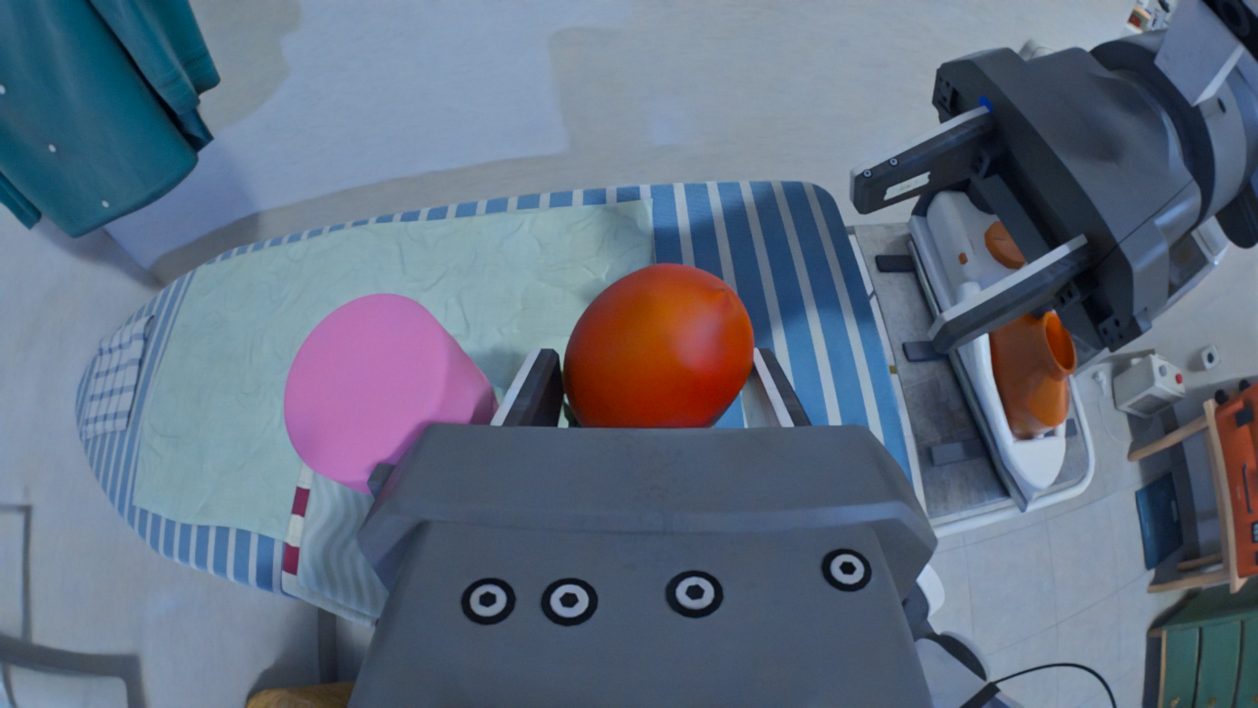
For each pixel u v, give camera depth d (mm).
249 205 481
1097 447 1078
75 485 349
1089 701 706
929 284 355
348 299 377
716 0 331
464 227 404
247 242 543
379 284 382
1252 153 62
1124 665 723
